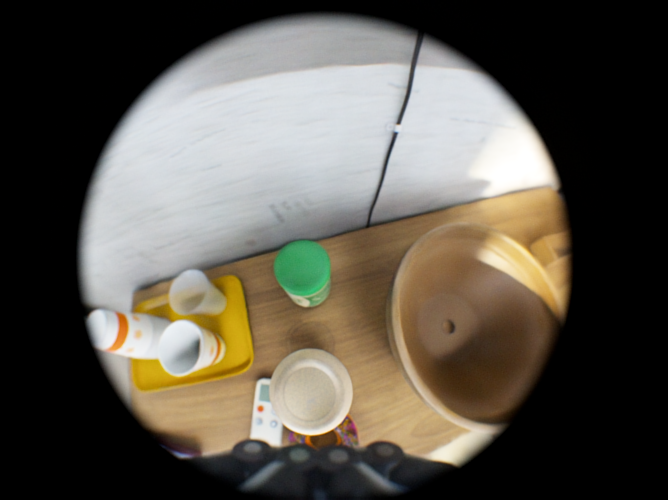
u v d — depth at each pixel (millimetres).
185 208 251
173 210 246
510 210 438
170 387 273
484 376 249
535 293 247
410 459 56
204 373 299
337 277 373
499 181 413
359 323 335
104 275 306
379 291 359
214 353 274
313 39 128
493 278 298
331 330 332
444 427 255
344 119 207
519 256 257
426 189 373
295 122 196
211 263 395
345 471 51
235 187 250
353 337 326
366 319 338
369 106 198
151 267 340
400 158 283
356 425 266
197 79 130
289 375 154
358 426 265
